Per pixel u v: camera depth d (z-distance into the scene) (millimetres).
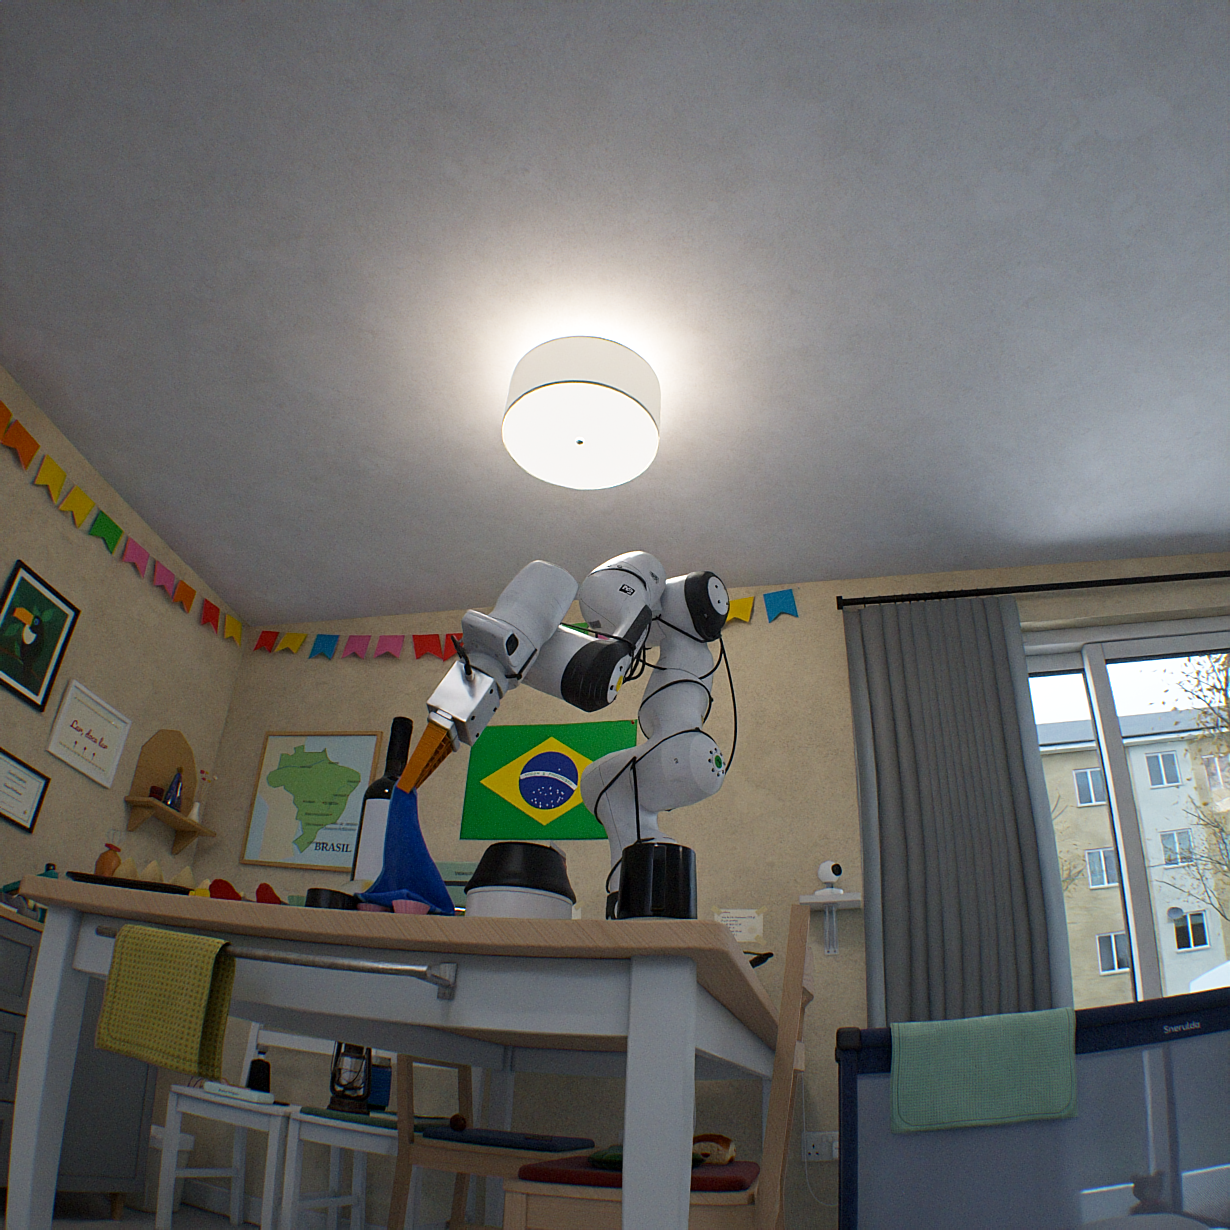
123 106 1547
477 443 2558
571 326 2167
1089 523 2748
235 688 3405
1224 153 1543
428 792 2989
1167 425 2317
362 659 3346
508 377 2325
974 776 2563
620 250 1959
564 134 1694
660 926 745
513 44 1509
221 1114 2031
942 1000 2239
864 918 2435
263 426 2493
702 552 2998
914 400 2332
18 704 2257
